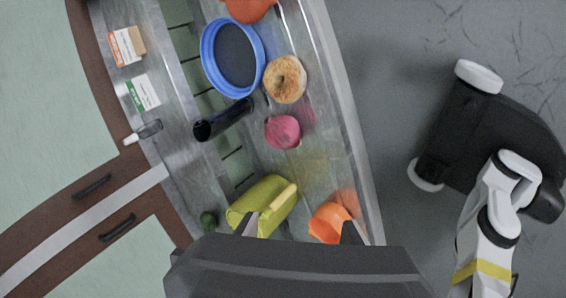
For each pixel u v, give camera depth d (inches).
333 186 22.24
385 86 47.08
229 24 20.21
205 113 26.99
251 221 6.08
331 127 19.60
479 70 33.83
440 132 37.43
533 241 39.89
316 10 43.31
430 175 39.31
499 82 29.68
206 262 3.49
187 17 25.07
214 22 20.04
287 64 17.57
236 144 30.14
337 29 46.99
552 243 36.75
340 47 48.51
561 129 29.76
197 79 26.27
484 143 34.44
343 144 19.71
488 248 19.04
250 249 3.96
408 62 42.37
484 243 19.50
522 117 29.11
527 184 27.48
